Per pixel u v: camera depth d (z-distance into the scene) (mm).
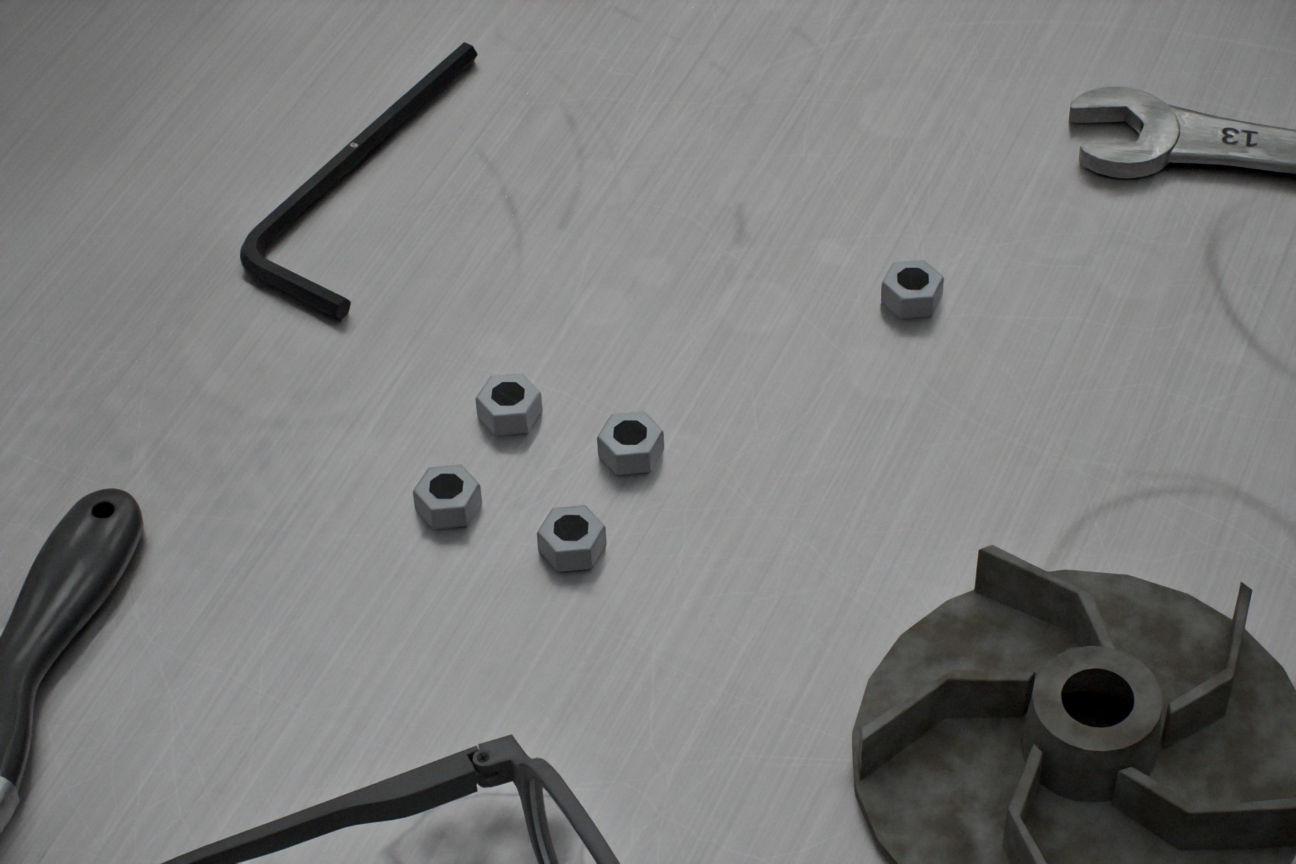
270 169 663
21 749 533
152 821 529
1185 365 607
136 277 638
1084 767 512
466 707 547
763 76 681
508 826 525
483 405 596
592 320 622
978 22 694
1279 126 663
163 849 524
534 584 569
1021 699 530
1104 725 538
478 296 629
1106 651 525
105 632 563
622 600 565
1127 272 628
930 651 549
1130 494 580
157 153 669
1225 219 640
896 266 622
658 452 590
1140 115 658
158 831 527
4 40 704
